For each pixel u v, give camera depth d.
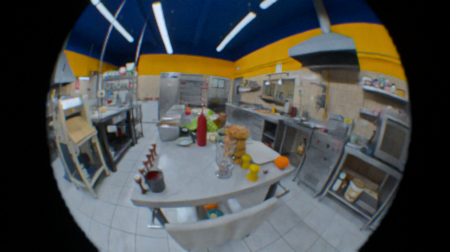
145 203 0.195
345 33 0.690
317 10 0.837
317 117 1.634
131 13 1.122
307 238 0.448
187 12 1.903
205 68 4.550
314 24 1.219
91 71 1.635
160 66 3.764
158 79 3.882
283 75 2.370
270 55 2.705
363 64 0.606
